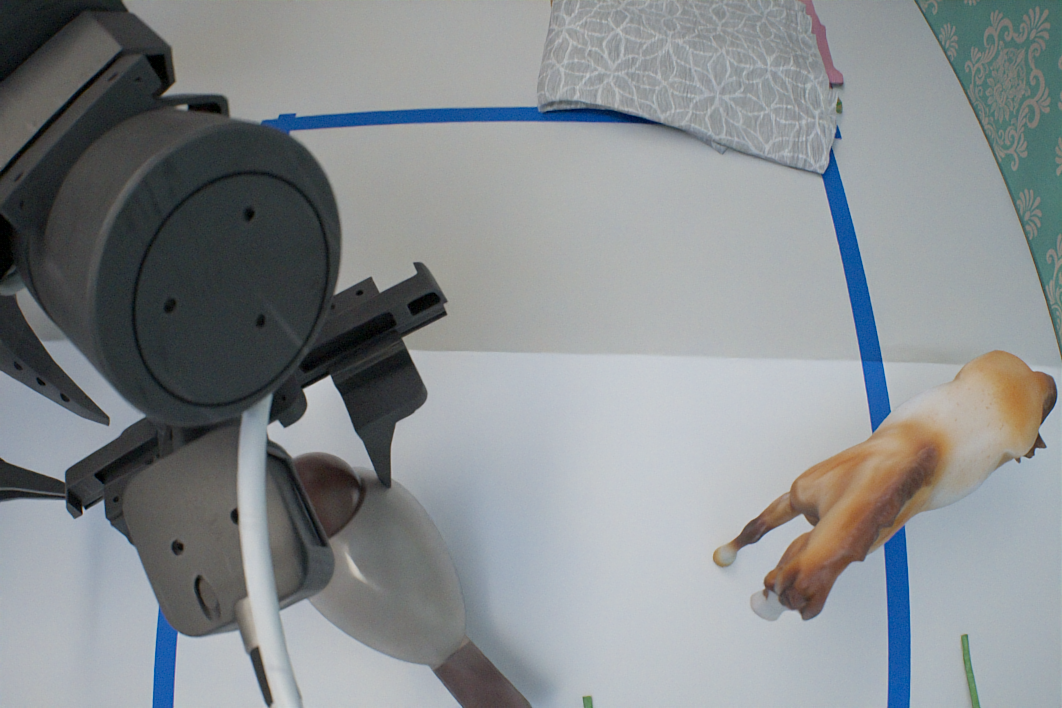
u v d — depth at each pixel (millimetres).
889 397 381
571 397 386
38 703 302
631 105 444
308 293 148
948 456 240
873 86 497
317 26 538
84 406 258
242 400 142
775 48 462
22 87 117
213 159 116
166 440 191
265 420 156
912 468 222
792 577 199
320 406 387
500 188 450
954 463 241
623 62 454
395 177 457
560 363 395
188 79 519
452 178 455
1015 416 240
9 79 116
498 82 495
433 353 399
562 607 337
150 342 118
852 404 380
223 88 509
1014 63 413
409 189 452
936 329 400
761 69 453
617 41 455
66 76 121
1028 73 397
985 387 247
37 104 118
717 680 318
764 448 371
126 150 112
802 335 400
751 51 453
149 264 113
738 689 316
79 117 115
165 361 123
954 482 245
